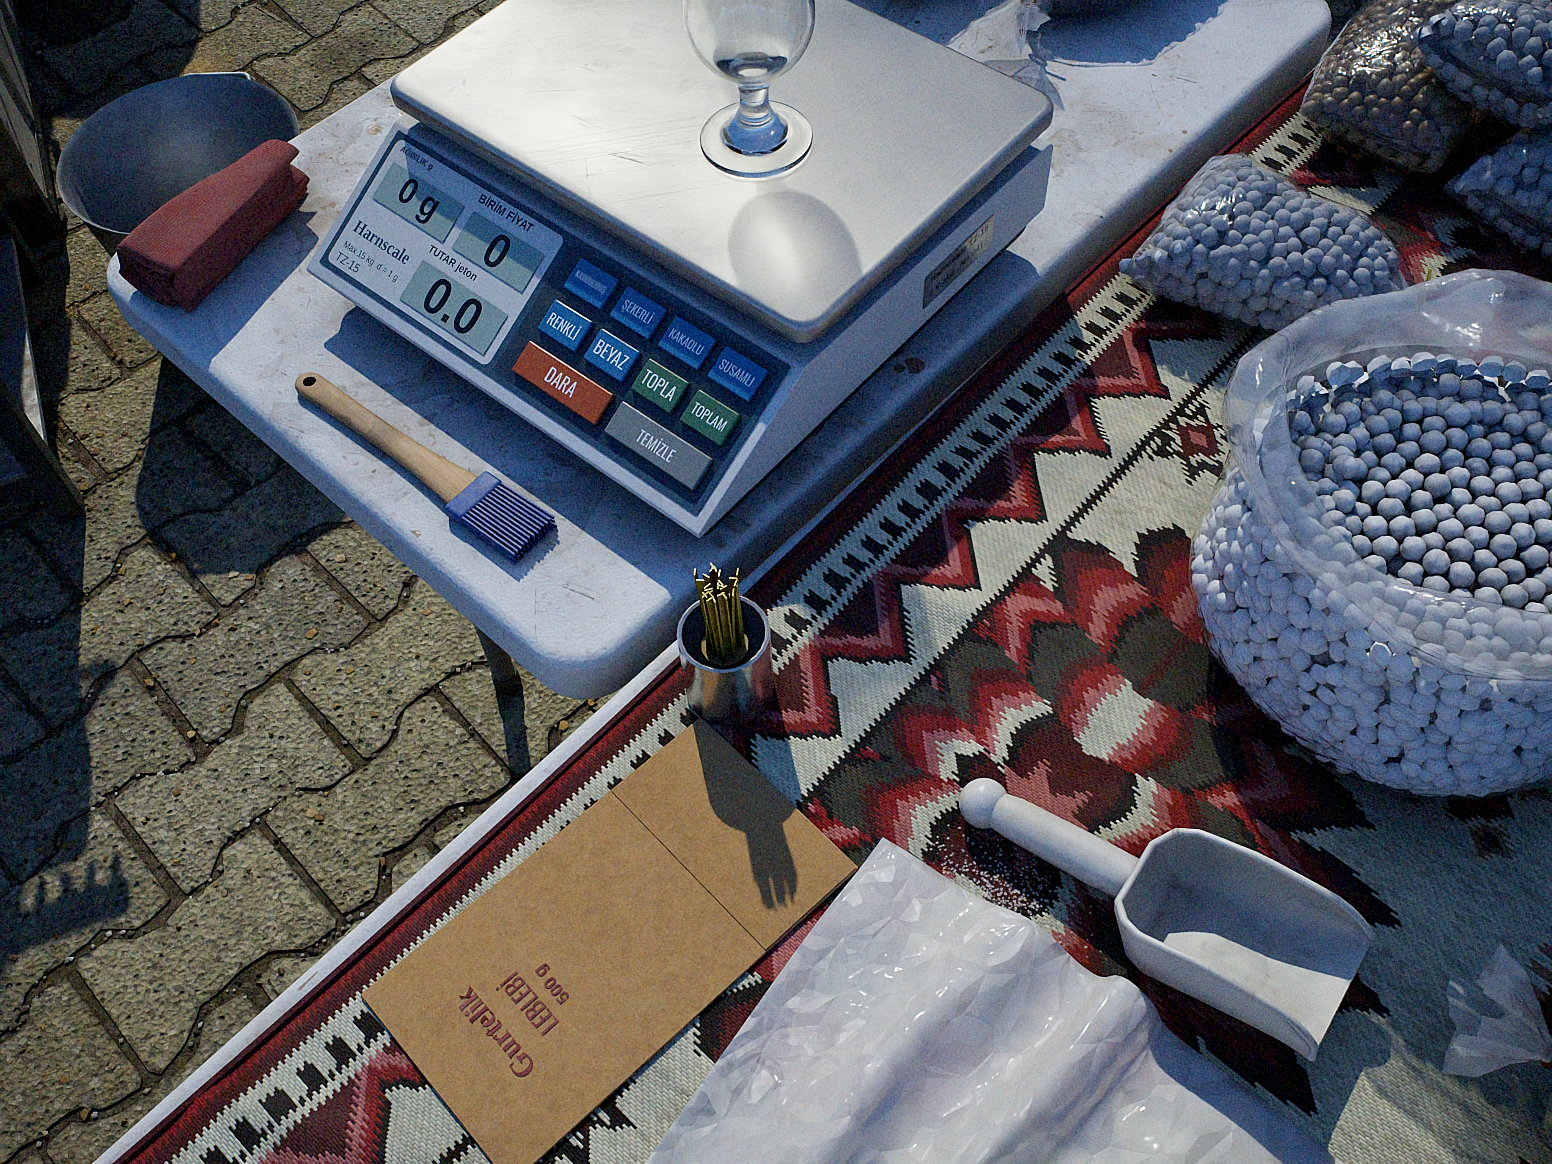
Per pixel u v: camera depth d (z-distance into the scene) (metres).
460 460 0.910
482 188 0.918
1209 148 1.071
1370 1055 0.687
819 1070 0.683
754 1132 0.669
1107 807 0.761
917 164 0.868
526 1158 0.674
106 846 1.588
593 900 0.741
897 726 0.792
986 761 0.776
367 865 1.565
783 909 0.734
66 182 1.809
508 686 1.655
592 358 0.867
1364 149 1.017
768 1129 0.667
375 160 0.953
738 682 0.757
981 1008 0.693
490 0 2.394
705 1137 0.674
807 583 0.844
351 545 1.798
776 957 0.724
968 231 0.895
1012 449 0.889
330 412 0.927
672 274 0.867
